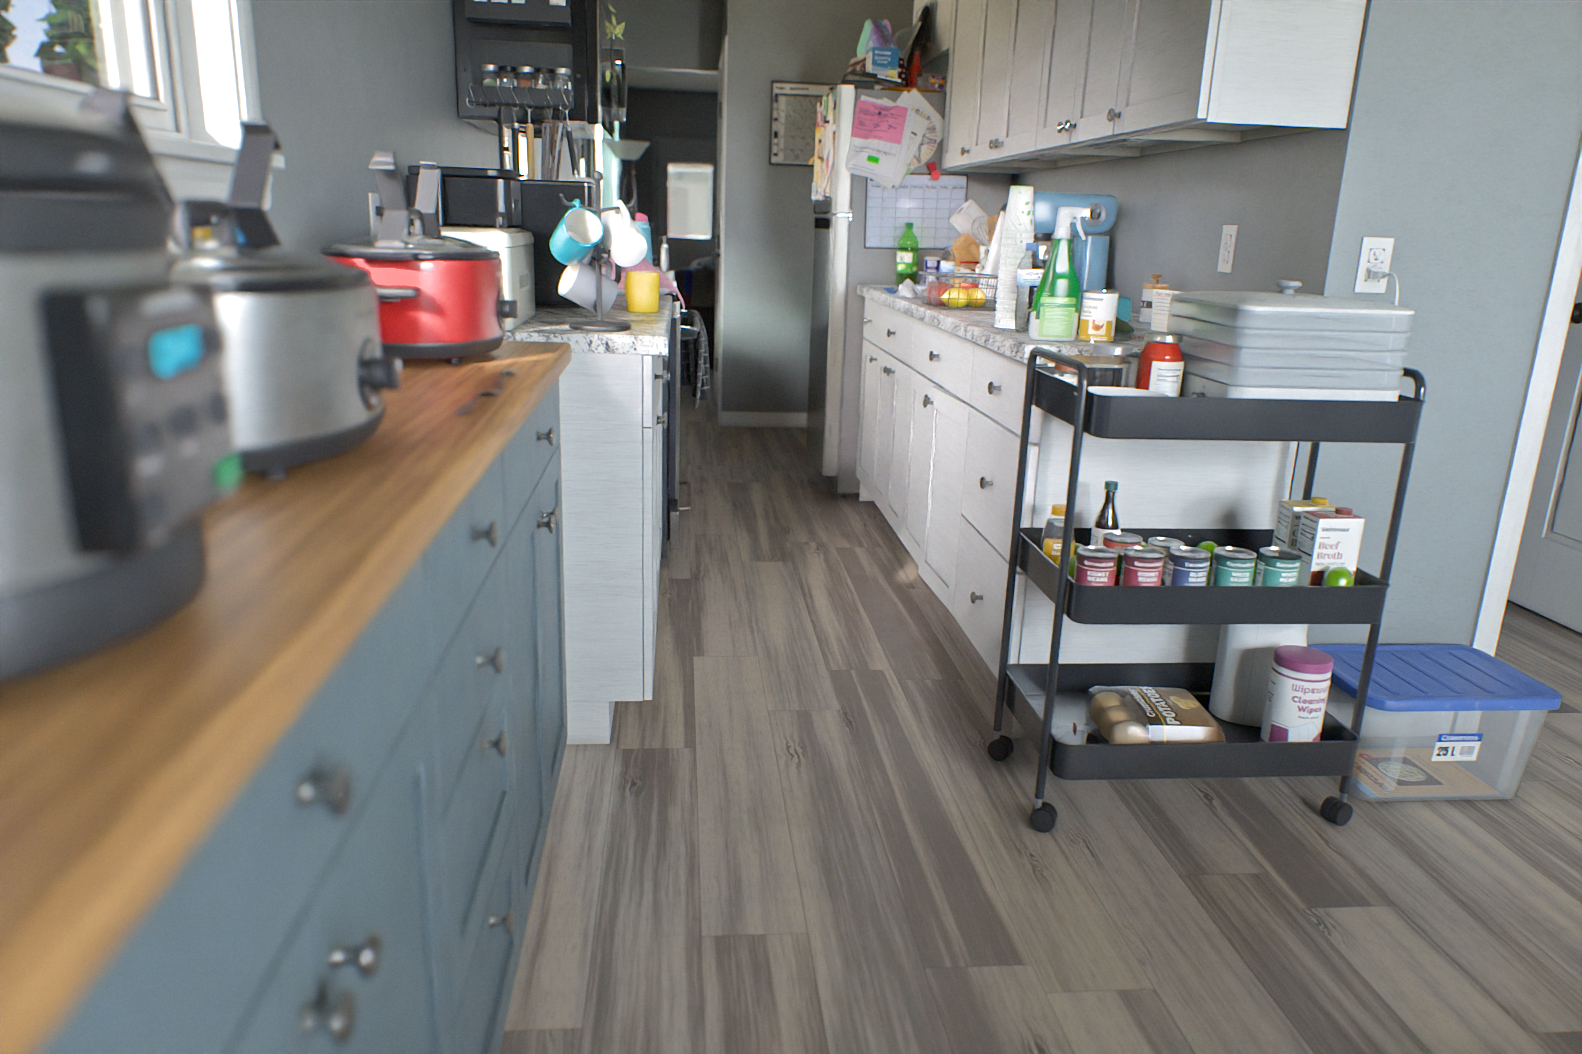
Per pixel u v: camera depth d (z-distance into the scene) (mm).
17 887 376
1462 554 2542
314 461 1023
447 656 1088
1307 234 2402
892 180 4398
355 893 781
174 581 584
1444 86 2244
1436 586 2559
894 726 2607
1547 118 2282
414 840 987
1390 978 1772
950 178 4429
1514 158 2298
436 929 1046
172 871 445
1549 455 3499
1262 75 2218
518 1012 1629
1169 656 2544
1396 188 2292
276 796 625
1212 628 2535
